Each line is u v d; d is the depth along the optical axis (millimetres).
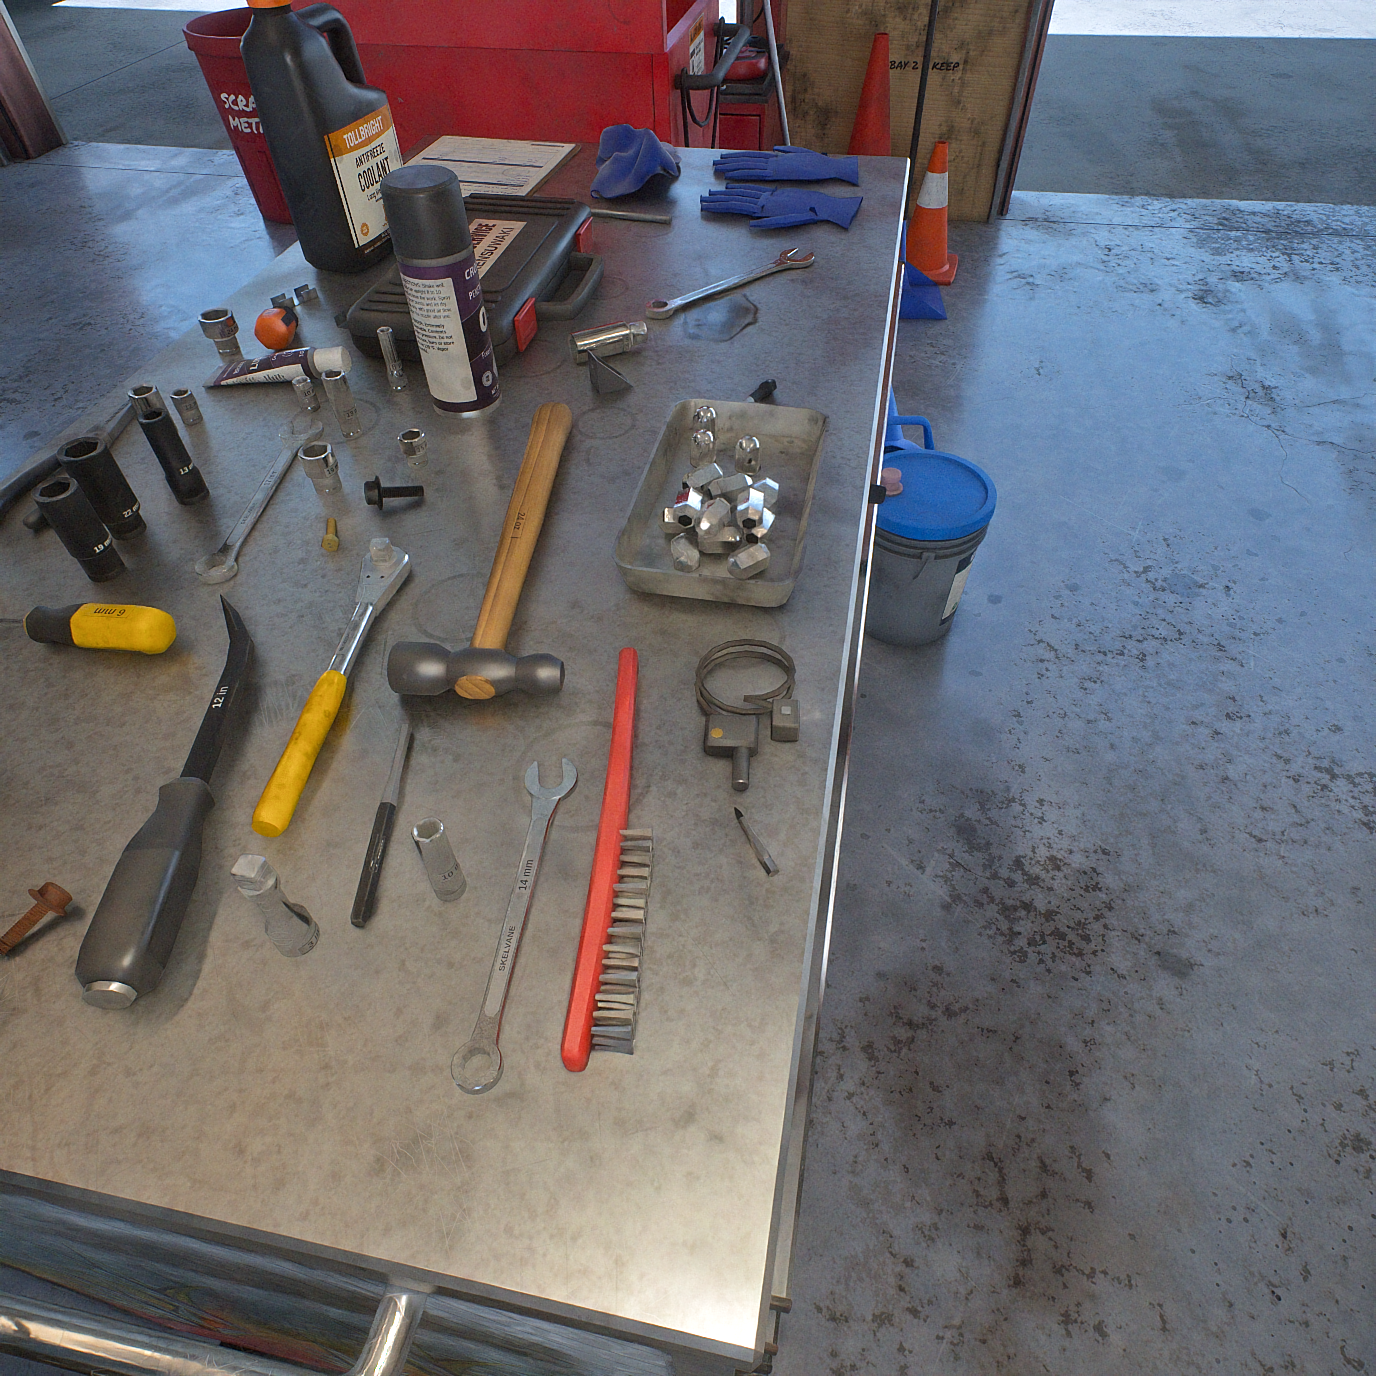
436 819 478
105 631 630
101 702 622
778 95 3169
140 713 614
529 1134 428
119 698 624
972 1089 1509
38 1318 439
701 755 580
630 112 1745
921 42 3626
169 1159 424
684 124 1801
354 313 913
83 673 641
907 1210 1391
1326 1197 1394
